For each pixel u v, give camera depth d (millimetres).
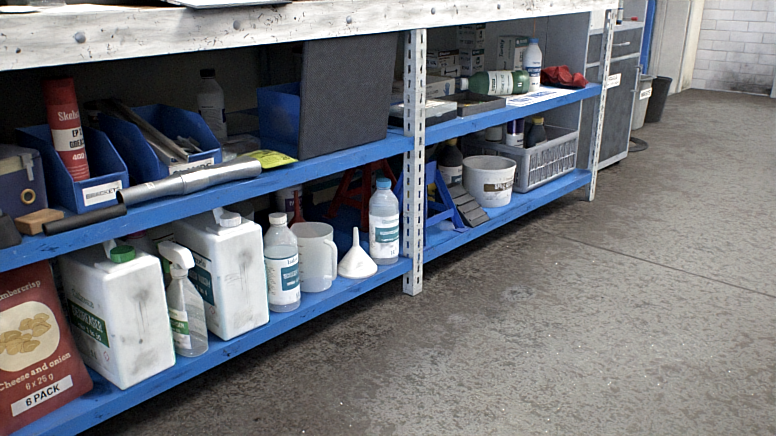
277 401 1447
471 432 1347
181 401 1448
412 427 1363
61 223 1108
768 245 2249
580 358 1601
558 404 1433
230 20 1235
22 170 1123
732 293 1918
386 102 1666
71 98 1181
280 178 1429
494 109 2073
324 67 1459
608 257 2160
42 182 1164
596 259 2146
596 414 1400
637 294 1915
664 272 2052
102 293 1209
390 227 1787
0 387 1137
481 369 1559
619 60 2889
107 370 1294
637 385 1497
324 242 1624
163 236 1665
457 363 1583
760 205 2628
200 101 1623
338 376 1535
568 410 1413
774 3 4674
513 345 1658
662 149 3445
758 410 1411
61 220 1111
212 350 1421
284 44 2165
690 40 4960
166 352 1339
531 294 1917
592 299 1887
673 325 1748
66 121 1183
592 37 2635
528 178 2394
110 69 1759
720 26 4949
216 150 1373
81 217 1132
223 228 1394
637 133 3781
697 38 5062
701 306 1845
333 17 1421
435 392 1475
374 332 1720
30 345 1176
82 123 1739
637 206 2622
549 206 2626
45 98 1169
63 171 1187
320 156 1566
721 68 5023
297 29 1357
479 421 1380
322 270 1656
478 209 2148
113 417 1397
